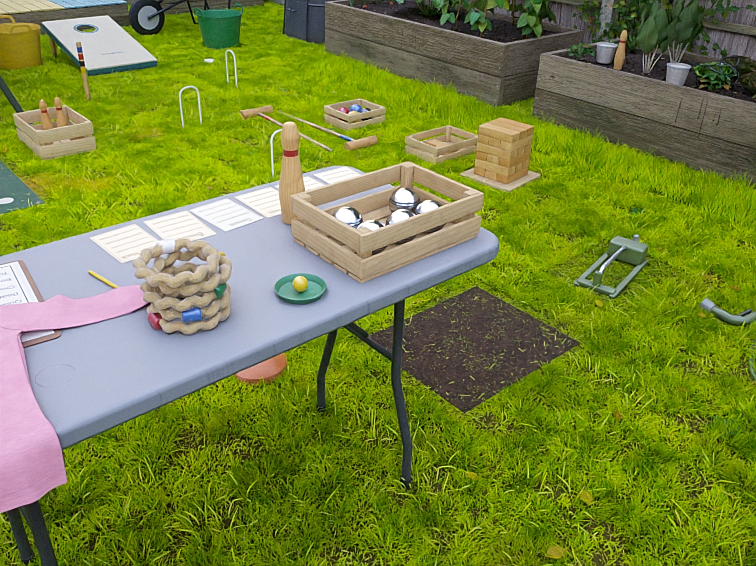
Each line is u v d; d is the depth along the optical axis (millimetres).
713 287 2839
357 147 4131
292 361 2365
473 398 2242
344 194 1575
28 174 3719
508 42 4815
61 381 1105
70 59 5772
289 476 1939
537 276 2888
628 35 5113
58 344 1188
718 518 1832
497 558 1710
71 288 1343
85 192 3506
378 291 1366
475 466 1975
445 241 1504
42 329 1203
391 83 5356
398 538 1764
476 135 4140
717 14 4673
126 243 1504
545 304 2681
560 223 3311
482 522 1817
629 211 3526
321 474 1915
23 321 1220
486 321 2626
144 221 1600
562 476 1957
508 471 1961
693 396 2277
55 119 4480
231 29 6195
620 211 3513
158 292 1260
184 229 1568
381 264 1398
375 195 1641
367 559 1714
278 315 1283
